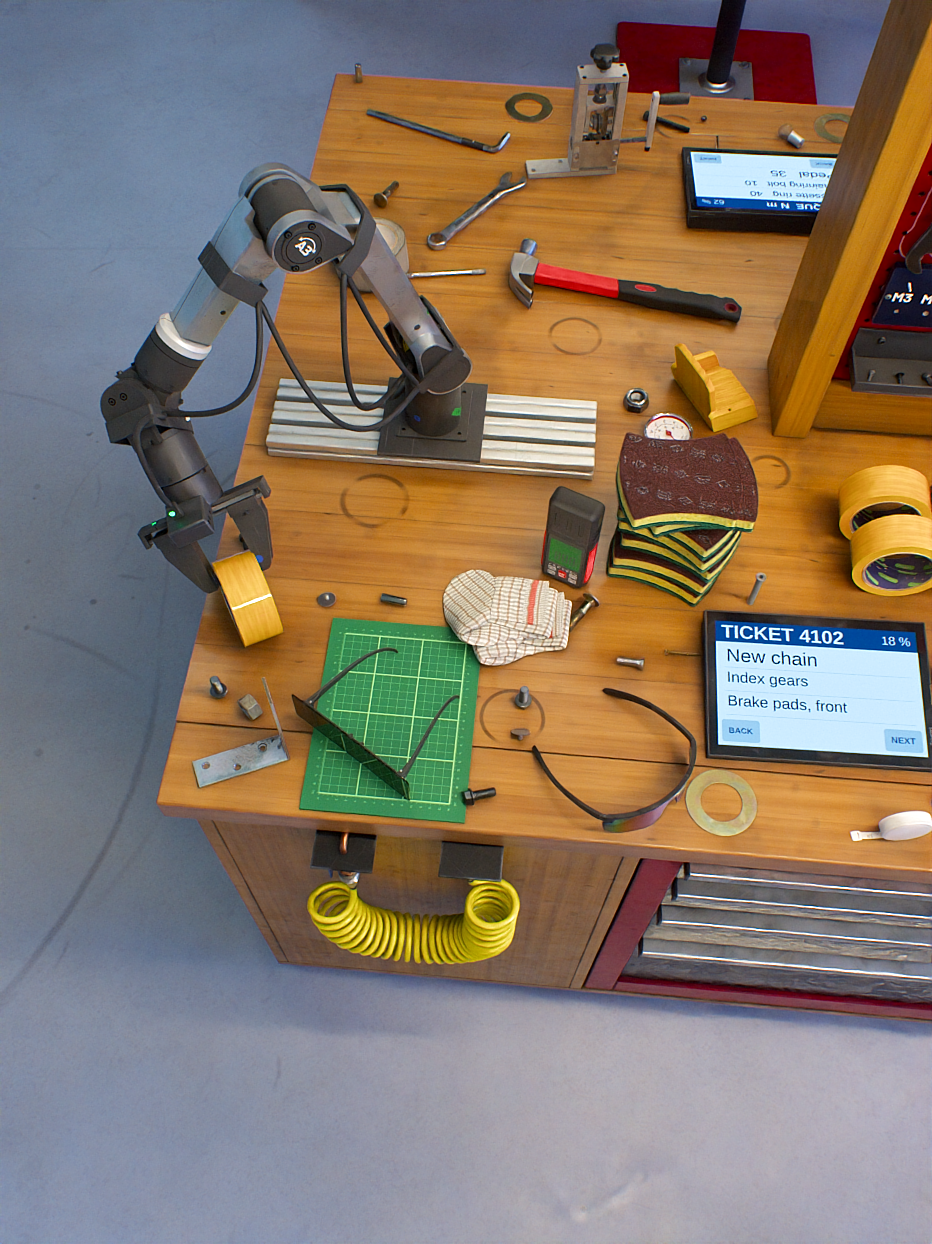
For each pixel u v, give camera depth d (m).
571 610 1.324
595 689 1.271
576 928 1.547
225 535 1.373
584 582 1.325
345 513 1.392
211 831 1.321
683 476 1.206
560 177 1.718
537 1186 1.793
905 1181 1.803
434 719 1.195
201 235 2.904
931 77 1.018
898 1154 1.823
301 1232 1.757
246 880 1.485
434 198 1.690
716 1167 1.810
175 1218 1.765
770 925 1.442
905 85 1.029
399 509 1.396
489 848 1.221
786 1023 1.925
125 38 3.331
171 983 1.947
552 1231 1.762
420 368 1.271
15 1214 1.765
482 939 1.326
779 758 1.221
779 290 1.600
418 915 1.468
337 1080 1.870
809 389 1.380
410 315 1.219
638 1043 1.906
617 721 1.251
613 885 1.366
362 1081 1.870
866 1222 1.773
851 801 1.206
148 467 1.101
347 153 1.741
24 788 2.126
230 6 3.421
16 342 2.706
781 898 1.343
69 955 1.969
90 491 2.482
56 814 2.101
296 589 1.334
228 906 2.016
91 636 2.295
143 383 1.149
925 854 1.177
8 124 3.122
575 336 1.549
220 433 2.570
